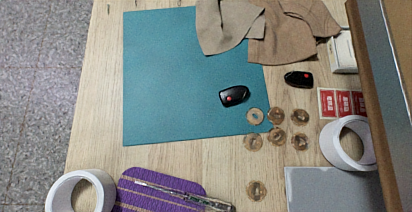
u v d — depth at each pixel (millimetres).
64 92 1378
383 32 195
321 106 421
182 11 481
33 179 1237
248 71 442
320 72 443
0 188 1224
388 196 222
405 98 173
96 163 396
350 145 403
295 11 463
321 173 384
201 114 418
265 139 406
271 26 447
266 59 448
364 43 257
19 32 1498
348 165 349
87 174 346
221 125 412
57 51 1457
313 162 395
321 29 446
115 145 404
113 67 447
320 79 439
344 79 439
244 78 438
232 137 408
